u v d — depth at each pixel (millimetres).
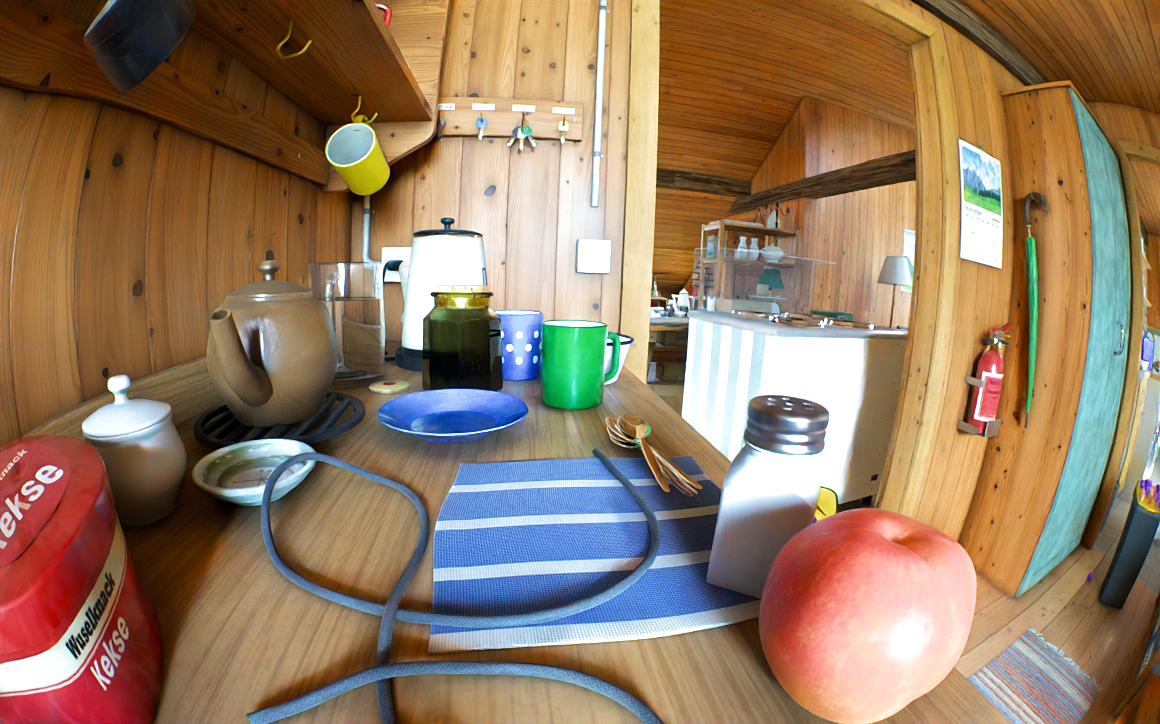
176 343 361
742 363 1791
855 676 97
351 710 118
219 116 365
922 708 111
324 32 376
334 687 119
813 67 3354
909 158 2552
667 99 3906
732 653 163
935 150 1124
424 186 910
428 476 320
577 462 361
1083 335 919
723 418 1932
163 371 331
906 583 103
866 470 1890
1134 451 1319
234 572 175
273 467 283
